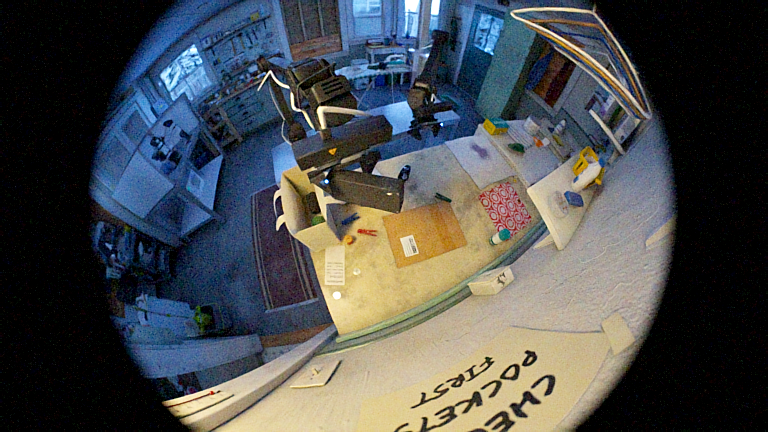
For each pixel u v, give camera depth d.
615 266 0.056
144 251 0.628
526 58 1.131
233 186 1.847
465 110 2.592
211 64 1.139
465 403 0.064
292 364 0.235
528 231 0.665
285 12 1.157
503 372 0.077
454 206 0.722
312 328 1.193
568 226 0.243
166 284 1.053
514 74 1.462
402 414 0.076
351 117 0.235
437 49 0.540
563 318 0.082
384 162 0.823
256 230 1.579
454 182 0.778
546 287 0.164
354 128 0.196
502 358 0.097
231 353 0.645
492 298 0.283
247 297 1.255
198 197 1.446
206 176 1.660
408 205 0.722
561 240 0.230
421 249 0.637
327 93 0.205
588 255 0.125
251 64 1.628
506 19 0.926
